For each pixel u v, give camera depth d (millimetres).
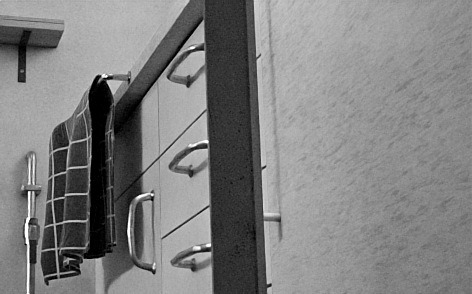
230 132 585
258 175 590
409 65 846
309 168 1044
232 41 598
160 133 1765
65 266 2005
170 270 1659
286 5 1128
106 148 1889
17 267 2553
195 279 1518
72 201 1899
